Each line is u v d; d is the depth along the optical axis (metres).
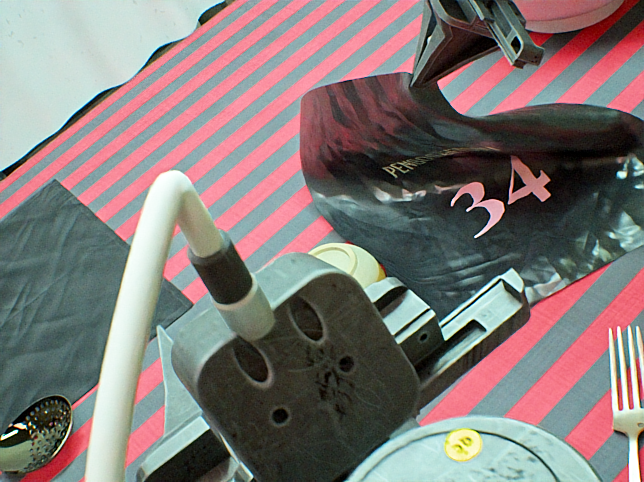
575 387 0.659
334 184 0.864
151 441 0.754
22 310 0.923
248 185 0.939
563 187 0.792
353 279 0.229
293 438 0.230
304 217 0.878
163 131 1.058
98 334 0.861
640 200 0.751
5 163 1.122
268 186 0.927
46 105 1.121
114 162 1.049
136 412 0.781
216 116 1.043
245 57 1.108
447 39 0.636
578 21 0.929
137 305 0.180
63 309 0.903
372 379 0.236
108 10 1.119
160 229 0.186
